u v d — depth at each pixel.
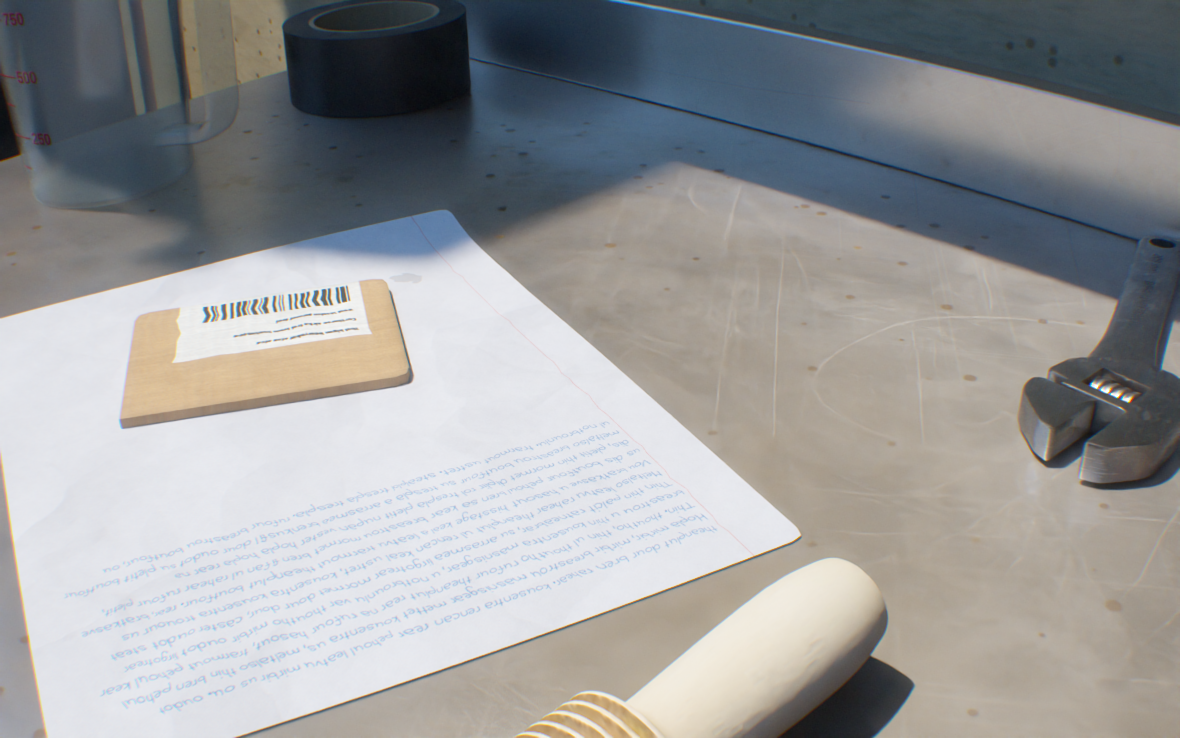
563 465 0.391
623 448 0.398
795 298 0.489
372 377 0.436
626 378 0.437
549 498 0.376
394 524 0.366
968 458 0.386
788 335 0.462
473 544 0.357
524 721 0.295
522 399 0.427
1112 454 0.362
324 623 0.327
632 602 0.333
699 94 0.691
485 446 0.402
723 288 0.499
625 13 0.706
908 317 0.472
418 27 0.709
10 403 0.436
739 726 0.255
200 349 0.459
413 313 0.487
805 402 0.420
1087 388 0.393
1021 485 0.372
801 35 0.625
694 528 0.360
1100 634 0.310
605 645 0.318
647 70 0.712
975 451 0.390
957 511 0.362
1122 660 0.301
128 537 0.362
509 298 0.496
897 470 0.382
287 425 0.417
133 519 0.371
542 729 0.245
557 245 0.541
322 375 0.438
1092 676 0.297
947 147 0.589
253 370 0.443
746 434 0.404
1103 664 0.300
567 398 0.427
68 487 0.387
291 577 0.345
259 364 0.447
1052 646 0.308
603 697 0.247
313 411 0.424
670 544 0.354
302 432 0.413
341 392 0.433
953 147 0.586
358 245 0.542
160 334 0.471
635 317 0.479
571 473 0.387
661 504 0.371
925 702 0.294
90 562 0.352
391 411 0.423
